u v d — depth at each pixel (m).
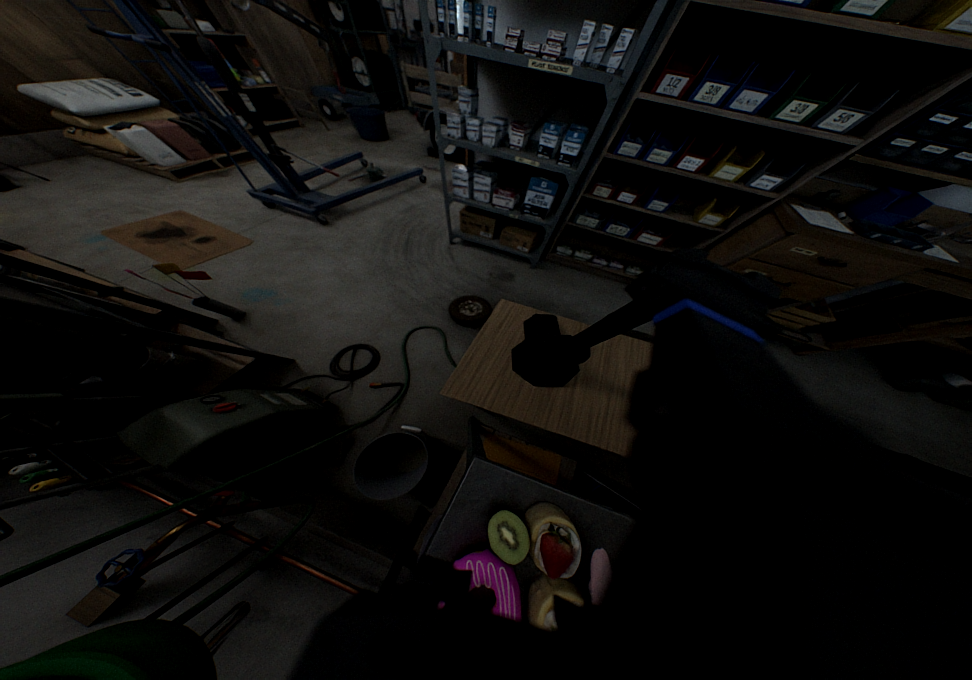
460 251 1.853
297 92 2.641
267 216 1.831
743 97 0.784
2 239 1.402
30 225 1.493
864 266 0.931
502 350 0.579
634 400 0.063
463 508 0.285
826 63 0.762
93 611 0.367
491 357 0.563
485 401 0.498
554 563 0.223
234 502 0.693
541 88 1.061
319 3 2.759
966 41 0.576
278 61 2.759
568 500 0.303
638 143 0.991
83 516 0.508
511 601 0.223
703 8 0.712
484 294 1.600
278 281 1.458
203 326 1.221
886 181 0.963
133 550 0.390
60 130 1.903
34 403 0.433
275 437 0.800
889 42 0.676
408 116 3.816
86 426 0.772
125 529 0.374
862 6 0.584
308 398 0.977
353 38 3.263
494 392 0.512
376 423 1.042
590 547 0.278
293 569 0.561
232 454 0.676
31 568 0.299
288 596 0.500
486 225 1.652
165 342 0.974
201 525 0.586
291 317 1.315
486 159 1.458
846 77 0.773
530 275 1.778
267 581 0.514
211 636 0.273
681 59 0.843
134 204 1.731
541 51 0.763
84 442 0.504
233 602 0.455
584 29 0.692
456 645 0.066
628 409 0.061
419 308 1.461
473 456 0.328
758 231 1.063
